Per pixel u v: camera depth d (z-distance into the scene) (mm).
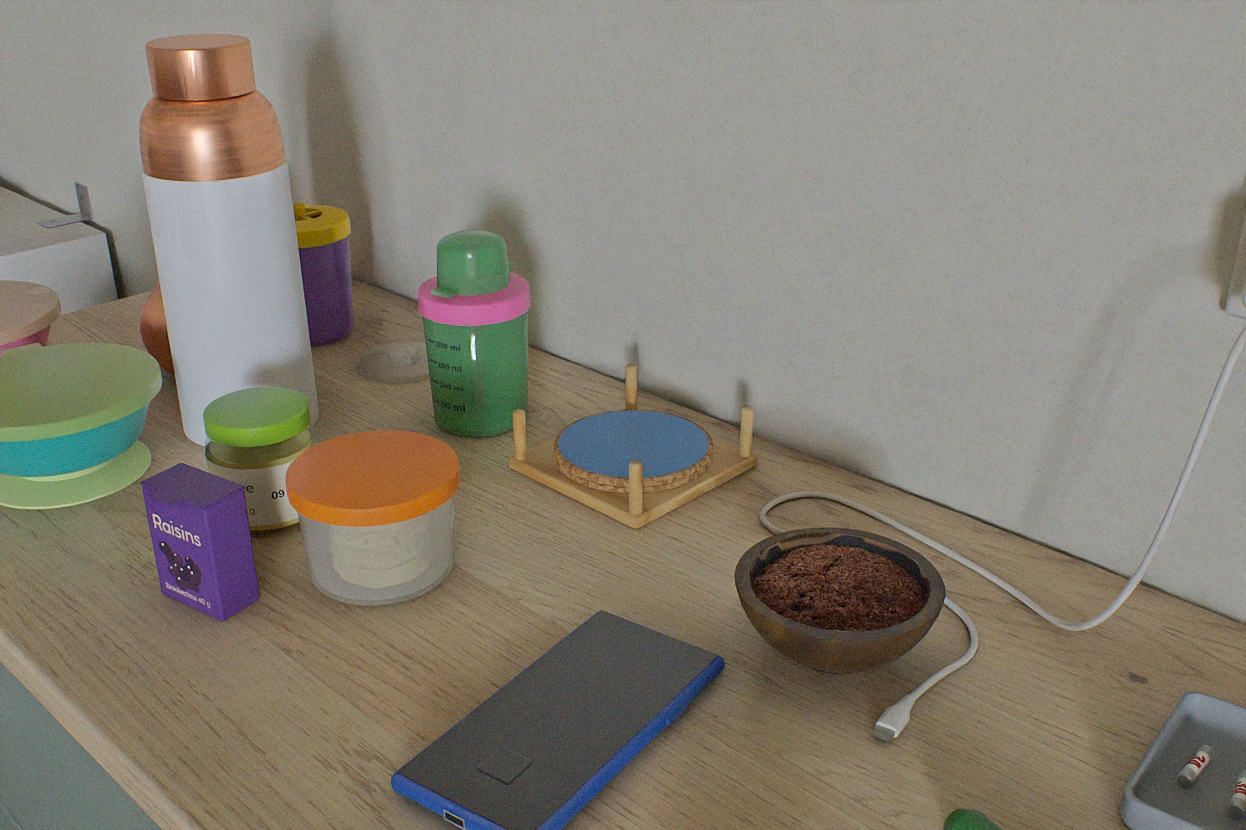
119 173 1420
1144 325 632
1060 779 534
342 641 626
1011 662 609
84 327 1019
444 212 1014
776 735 561
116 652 619
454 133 973
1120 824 510
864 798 524
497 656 615
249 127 748
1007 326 687
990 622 639
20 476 744
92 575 682
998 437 713
